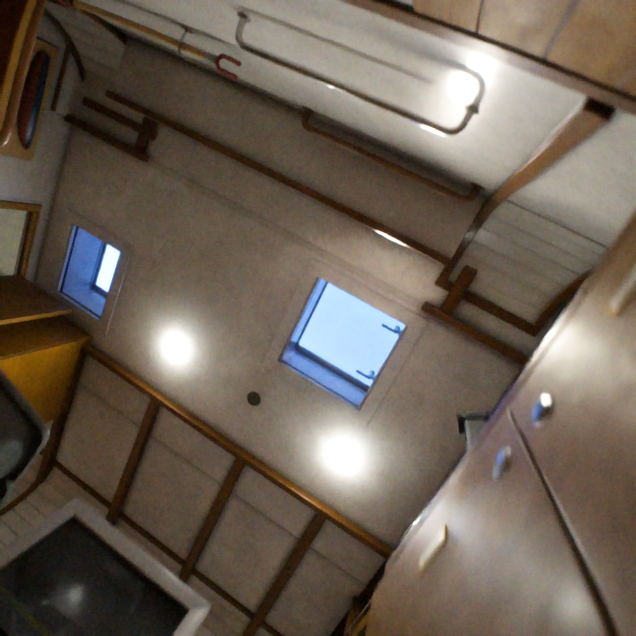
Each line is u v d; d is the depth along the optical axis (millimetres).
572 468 313
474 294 1716
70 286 2605
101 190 2257
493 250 1583
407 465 1961
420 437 1915
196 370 2262
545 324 1659
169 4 925
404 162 1389
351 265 1871
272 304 2040
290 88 1183
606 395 322
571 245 1299
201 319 2191
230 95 1545
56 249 2435
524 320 1672
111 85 2074
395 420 1940
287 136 1503
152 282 2253
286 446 2161
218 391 2239
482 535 392
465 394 1813
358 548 2132
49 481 2788
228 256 2072
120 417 2514
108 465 2627
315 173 1494
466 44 479
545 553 288
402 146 1218
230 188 2002
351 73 801
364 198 1454
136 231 2228
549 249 1404
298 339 2372
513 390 544
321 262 1920
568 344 439
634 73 380
